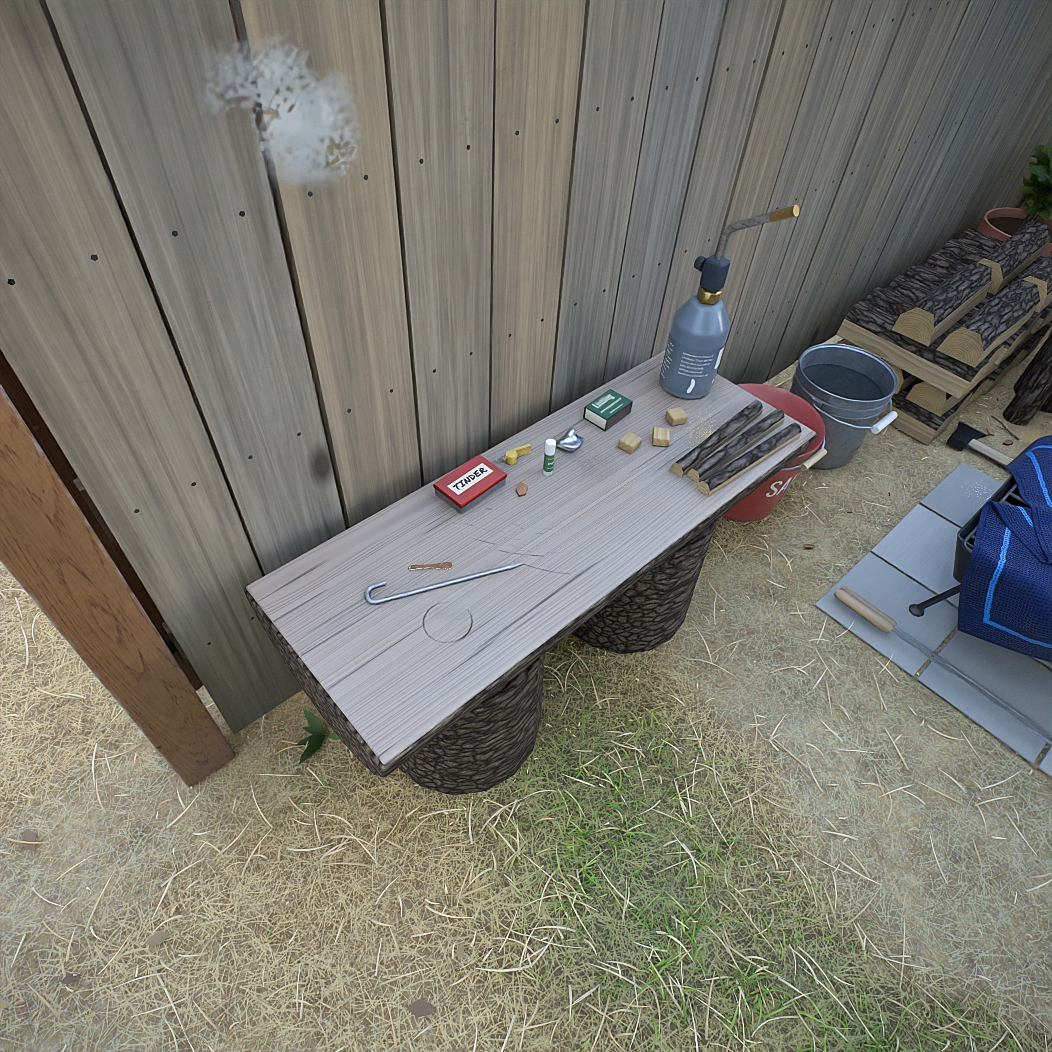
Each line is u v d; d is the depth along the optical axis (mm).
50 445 842
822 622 1511
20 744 1265
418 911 1112
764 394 1667
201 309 753
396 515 1058
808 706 1377
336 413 971
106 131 604
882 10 1303
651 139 1080
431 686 872
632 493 1109
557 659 1427
